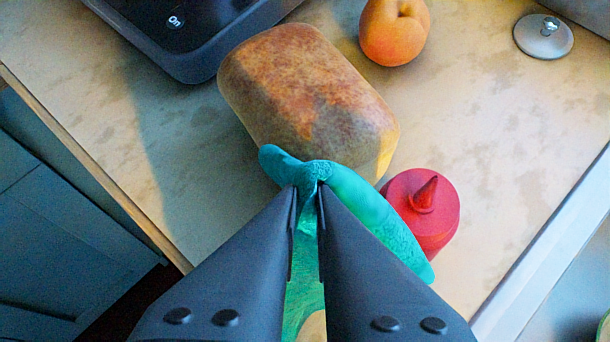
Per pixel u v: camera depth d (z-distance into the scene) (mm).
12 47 549
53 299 995
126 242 1055
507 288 407
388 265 102
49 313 1019
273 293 91
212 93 513
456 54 528
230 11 479
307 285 254
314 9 564
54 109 508
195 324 74
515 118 488
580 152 469
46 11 574
